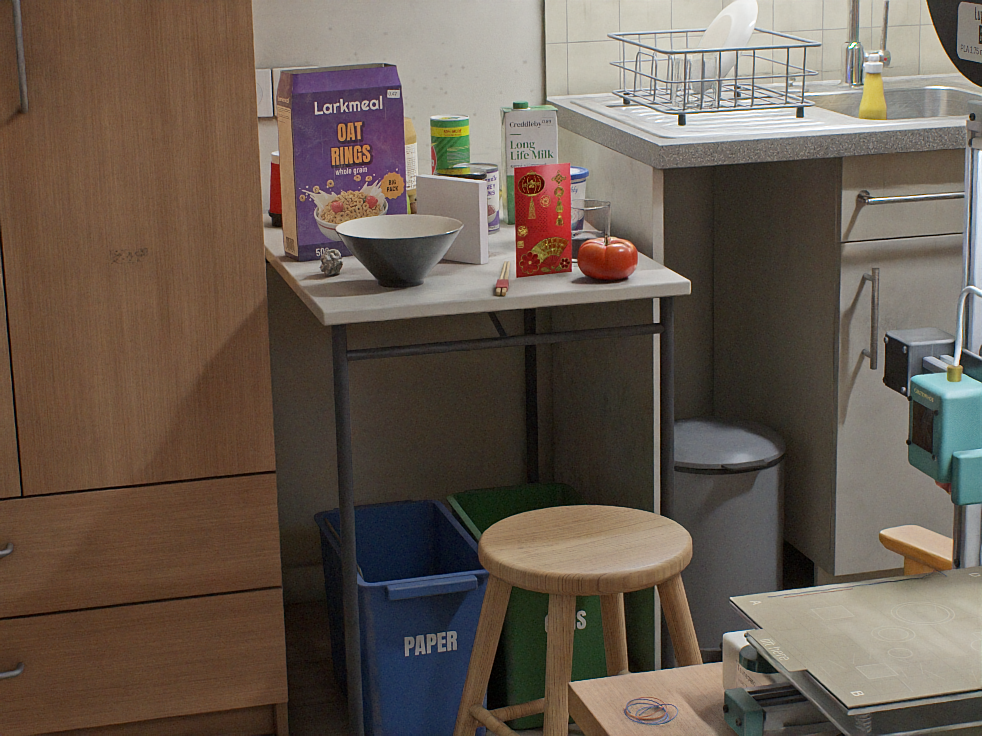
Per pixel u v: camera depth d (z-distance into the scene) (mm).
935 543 2372
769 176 3616
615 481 3568
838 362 3408
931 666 1274
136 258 3019
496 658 3328
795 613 1365
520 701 3278
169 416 3088
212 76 2985
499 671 3318
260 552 3177
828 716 1272
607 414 3579
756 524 3498
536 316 3868
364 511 3479
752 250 3723
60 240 2983
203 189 3021
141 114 2971
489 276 3103
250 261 3065
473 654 2913
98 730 3229
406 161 3583
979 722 1258
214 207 3031
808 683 1318
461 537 3338
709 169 3890
